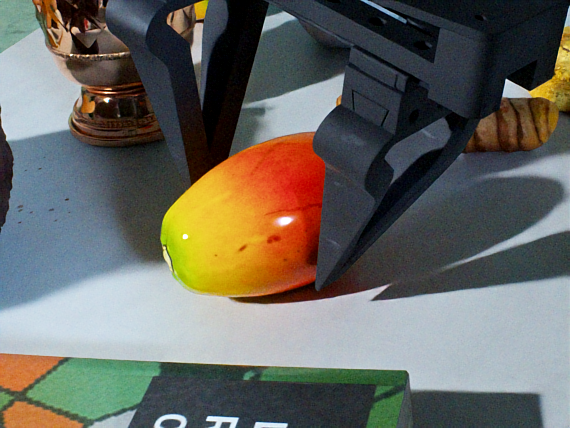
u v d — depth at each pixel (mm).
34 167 514
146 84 400
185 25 520
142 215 469
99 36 499
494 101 319
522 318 390
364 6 339
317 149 343
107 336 398
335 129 338
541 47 326
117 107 524
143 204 477
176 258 391
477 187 468
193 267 388
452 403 354
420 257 427
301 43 614
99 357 388
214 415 319
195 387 331
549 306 394
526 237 433
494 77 313
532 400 352
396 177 376
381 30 329
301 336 391
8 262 445
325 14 337
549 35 327
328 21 337
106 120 525
